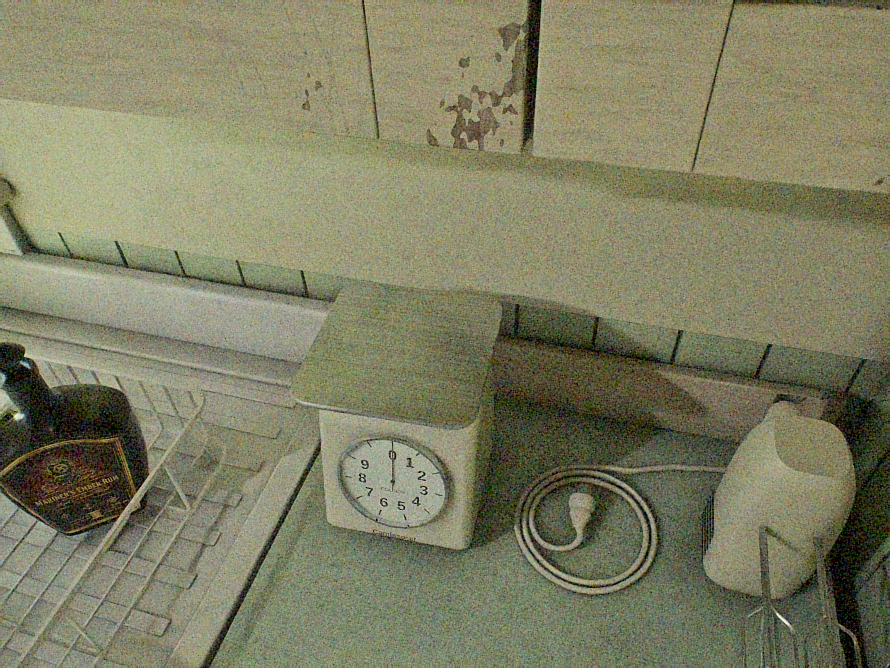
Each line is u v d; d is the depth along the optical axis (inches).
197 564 26.25
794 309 24.59
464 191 25.10
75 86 10.80
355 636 23.69
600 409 30.07
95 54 10.27
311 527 26.89
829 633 18.30
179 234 31.08
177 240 31.39
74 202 31.60
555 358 28.68
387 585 25.01
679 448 29.02
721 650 22.88
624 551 25.64
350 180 26.23
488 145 9.45
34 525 26.83
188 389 27.16
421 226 26.80
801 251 22.94
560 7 7.95
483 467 26.38
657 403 28.80
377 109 9.56
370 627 23.90
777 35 7.52
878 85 7.58
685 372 27.46
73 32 10.11
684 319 26.29
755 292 24.56
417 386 21.63
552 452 29.11
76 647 24.08
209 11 9.25
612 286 26.18
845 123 7.95
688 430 29.40
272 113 10.10
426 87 9.11
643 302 26.29
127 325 35.29
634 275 25.54
